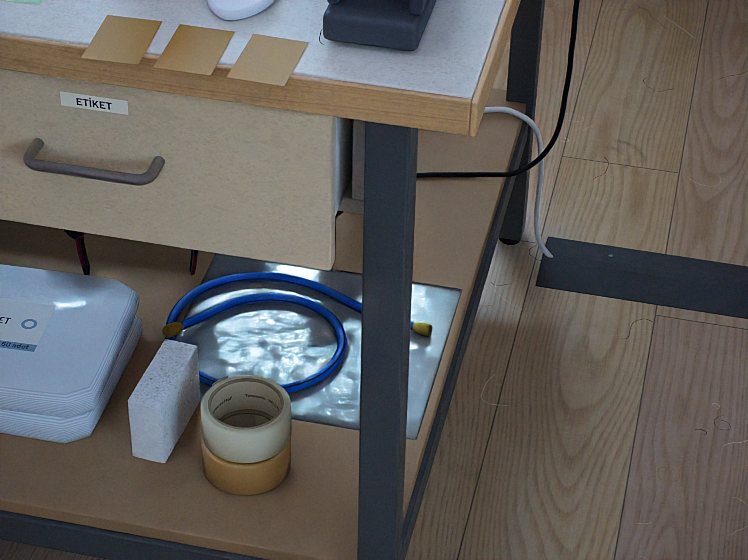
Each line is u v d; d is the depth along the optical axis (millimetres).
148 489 1984
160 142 1548
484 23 1523
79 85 1530
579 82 3130
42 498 1970
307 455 2030
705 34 3263
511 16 1566
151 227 1608
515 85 2587
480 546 2278
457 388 2509
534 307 2650
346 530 1941
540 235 2786
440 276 2286
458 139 2527
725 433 2447
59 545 1984
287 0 1547
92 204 1607
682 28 3277
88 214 1615
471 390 2506
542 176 2634
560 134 3004
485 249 2362
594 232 2795
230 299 2224
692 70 3167
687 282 2686
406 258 1631
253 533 1936
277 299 2233
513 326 2615
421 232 2357
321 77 1456
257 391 2000
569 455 2409
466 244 2339
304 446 2041
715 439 2438
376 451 1781
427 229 2362
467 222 2376
